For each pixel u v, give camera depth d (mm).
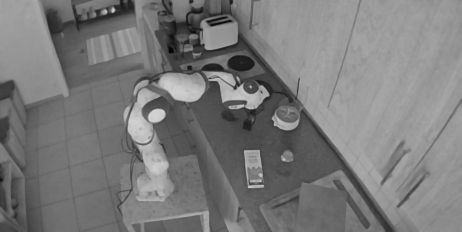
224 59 2192
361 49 856
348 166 1560
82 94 3241
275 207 1426
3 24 2339
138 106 1211
